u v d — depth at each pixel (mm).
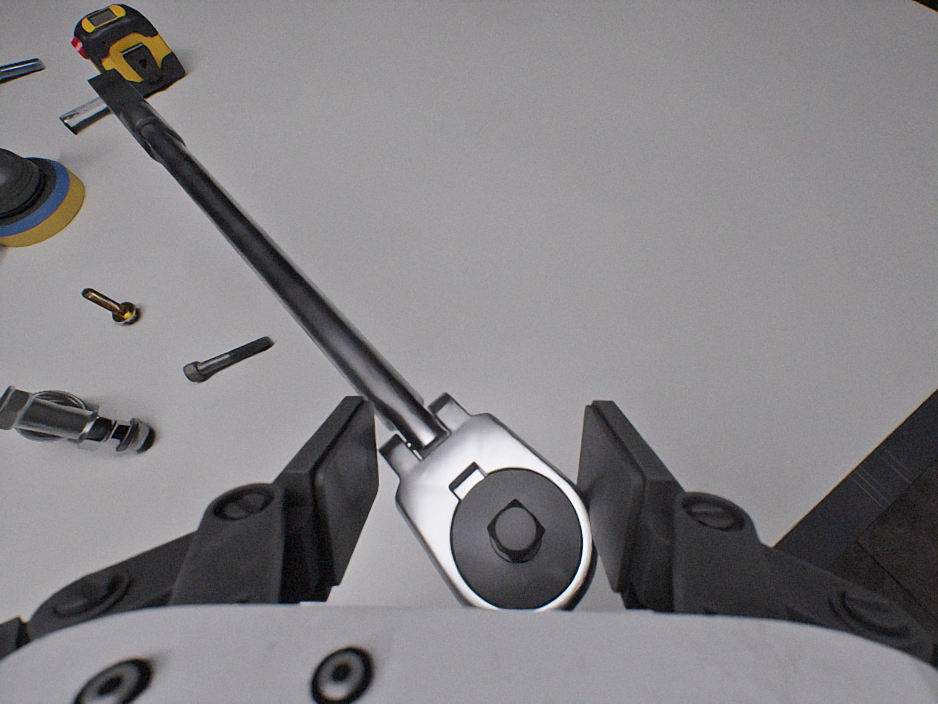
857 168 381
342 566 88
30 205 396
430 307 356
